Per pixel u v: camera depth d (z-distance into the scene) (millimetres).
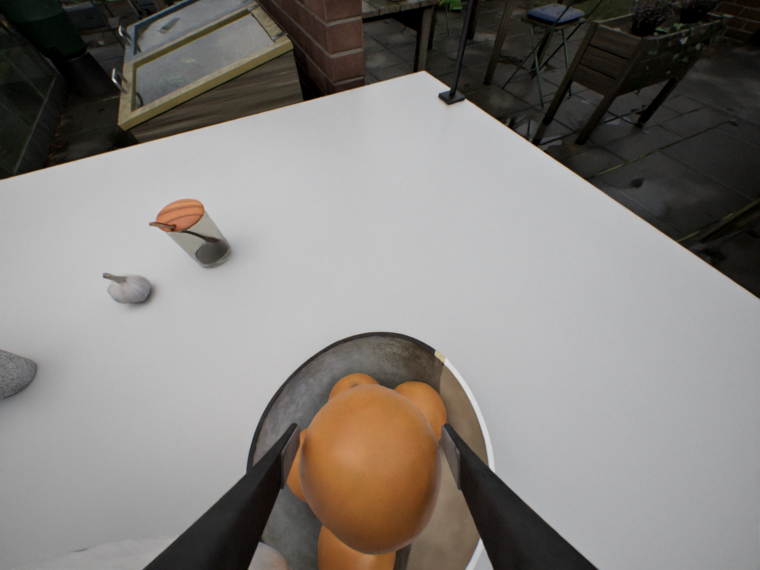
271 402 297
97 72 2593
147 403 379
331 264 498
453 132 718
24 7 2103
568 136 1990
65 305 471
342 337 421
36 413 377
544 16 1941
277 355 409
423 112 780
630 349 394
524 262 484
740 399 354
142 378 398
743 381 366
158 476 333
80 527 309
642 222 524
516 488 313
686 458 323
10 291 492
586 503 304
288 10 1044
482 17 3479
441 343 410
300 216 569
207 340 426
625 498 305
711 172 1714
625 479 314
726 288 441
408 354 336
